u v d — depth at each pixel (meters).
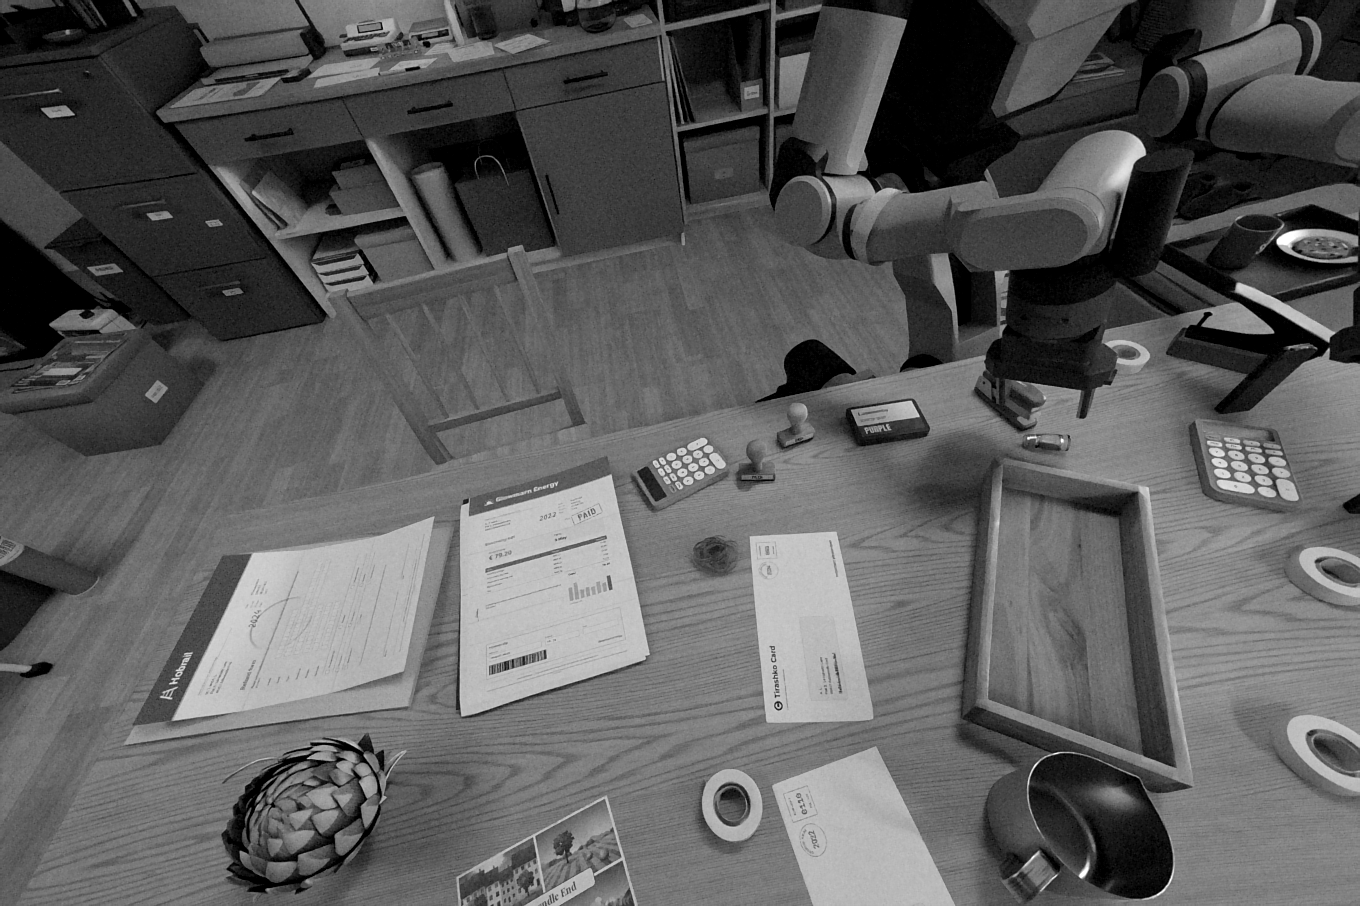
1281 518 0.619
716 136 2.461
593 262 2.584
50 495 1.998
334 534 0.771
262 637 0.670
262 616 0.687
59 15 1.897
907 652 0.572
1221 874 0.445
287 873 0.427
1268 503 0.620
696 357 2.044
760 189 2.703
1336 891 0.435
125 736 0.625
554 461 0.807
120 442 2.077
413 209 2.318
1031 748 0.506
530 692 0.587
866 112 0.593
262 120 1.939
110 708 1.446
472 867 0.501
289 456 1.978
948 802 0.488
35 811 1.314
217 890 0.520
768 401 0.831
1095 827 0.460
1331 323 1.196
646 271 2.473
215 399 2.256
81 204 2.047
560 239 2.435
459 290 1.013
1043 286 0.516
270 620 0.685
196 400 2.267
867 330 2.022
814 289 2.226
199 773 0.588
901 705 0.541
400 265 2.477
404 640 0.622
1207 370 0.764
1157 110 0.724
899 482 0.708
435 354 2.269
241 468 1.969
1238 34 0.674
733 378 1.946
